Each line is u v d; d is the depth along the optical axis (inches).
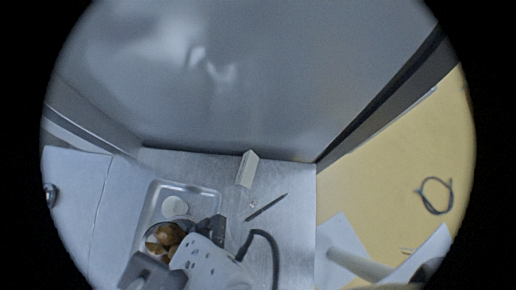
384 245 50.73
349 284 47.35
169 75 10.21
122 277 5.63
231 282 6.39
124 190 19.54
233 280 6.44
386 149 61.18
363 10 5.85
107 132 16.02
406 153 60.65
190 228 10.13
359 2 5.61
